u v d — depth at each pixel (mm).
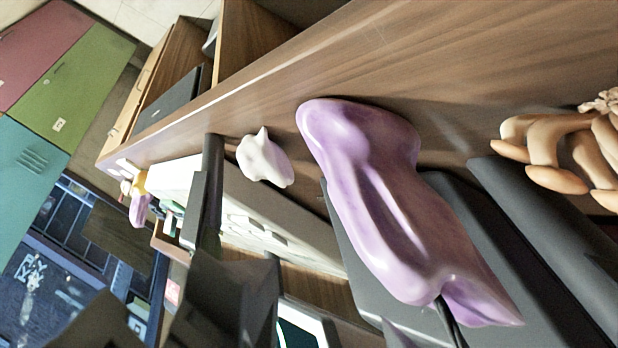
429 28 128
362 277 190
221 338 55
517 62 122
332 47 160
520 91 130
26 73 1152
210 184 263
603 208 155
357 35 148
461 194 169
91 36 1520
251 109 247
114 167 793
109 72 1369
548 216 133
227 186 311
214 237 224
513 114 139
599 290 112
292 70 189
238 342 55
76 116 1101
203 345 53
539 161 112
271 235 301
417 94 157
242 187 319
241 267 85
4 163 863
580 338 117
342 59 163
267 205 315
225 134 307
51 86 1157
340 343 274
